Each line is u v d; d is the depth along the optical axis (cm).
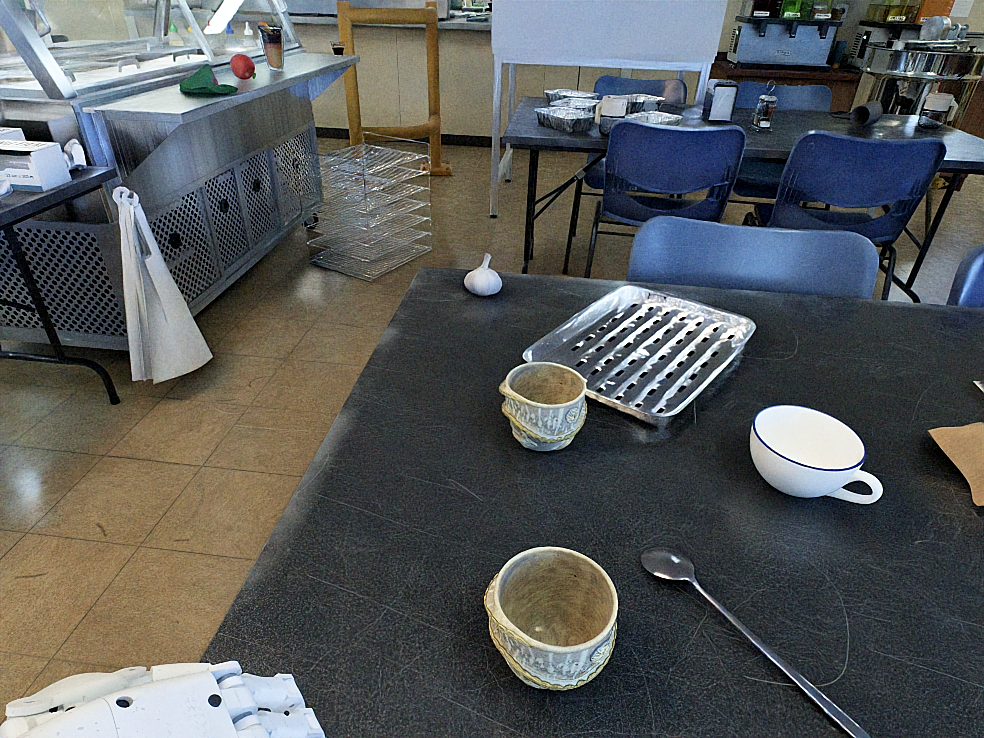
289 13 513.1
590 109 244.7
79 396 202.3
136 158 171.9
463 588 54.1
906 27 405.8
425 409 76.5
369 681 46.7
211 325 245.4
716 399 80.1
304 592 53.3
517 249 324.2
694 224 115.9
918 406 80.0
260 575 54.7
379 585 54.1
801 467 59.7
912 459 70.8
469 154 498.5
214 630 131.7
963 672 48.7
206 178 224.8
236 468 174.9
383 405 76.9
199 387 208.5
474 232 344.3
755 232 115.2
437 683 46.7
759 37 426.4
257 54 255.8
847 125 248.0
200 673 26.7
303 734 29.5
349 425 73.3
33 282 177.9
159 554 148.4
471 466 67.7
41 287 199.0
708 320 98.1
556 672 42.4
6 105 163.0
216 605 136.9
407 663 48.0
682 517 62.1
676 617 52.2
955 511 63.9
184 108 167.2
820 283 114.6
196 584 141.4
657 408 77.4
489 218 365.3
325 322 250.1
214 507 161.9
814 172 201.3
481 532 59.7
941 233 364.7
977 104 412.2
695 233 116.4
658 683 47.2
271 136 271.2
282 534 58.8
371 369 83.9
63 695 25.3
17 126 165.8
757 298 106.6
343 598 52.9
